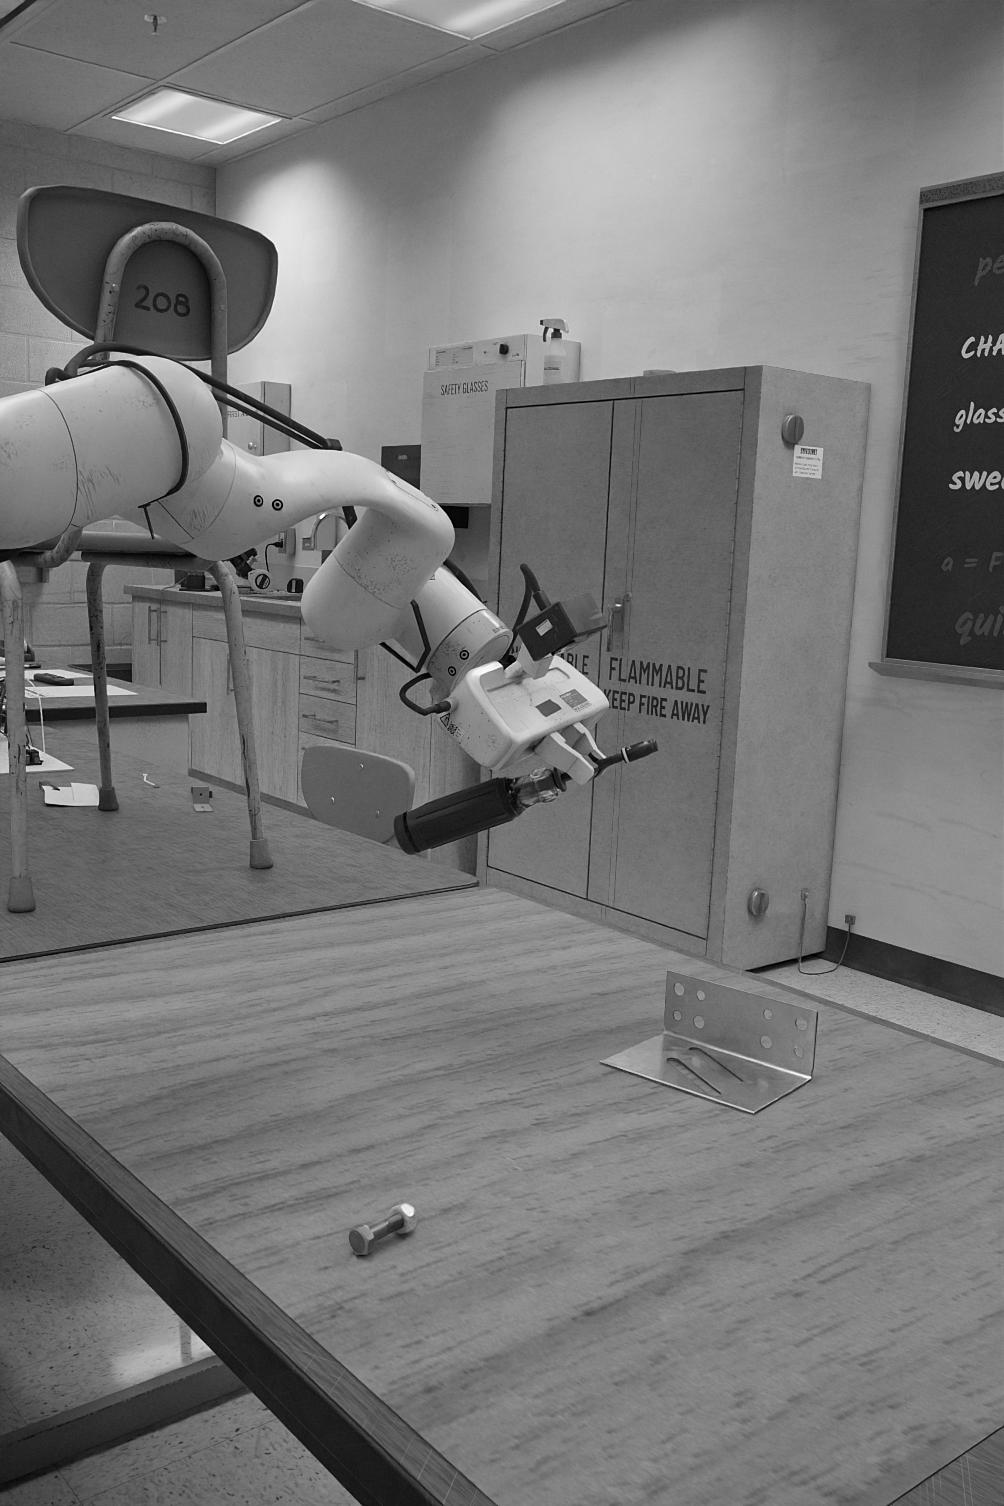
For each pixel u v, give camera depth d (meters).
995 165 3.433
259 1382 0.817
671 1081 1.113
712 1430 0.677
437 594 1.141
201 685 5.745
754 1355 0.742
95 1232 2.283
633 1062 1.151
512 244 4.897
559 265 4.711
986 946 3.592
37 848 1.831
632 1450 0.660
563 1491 0.629
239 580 6.631
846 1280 0.823
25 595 6.276
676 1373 0.723
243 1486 1.690
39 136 6.022
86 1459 1.727
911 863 3.756
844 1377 0.725
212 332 1.591
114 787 2.093
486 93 4.956
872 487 3.777
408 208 5.369
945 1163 0.988
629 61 4.392
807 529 3.670
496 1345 0.741
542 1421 0.678
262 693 5.343
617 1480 0.638
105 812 2.079
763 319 4.036
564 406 4.053
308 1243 0.839
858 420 3.740
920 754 3.712
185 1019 1.214
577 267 4.641
